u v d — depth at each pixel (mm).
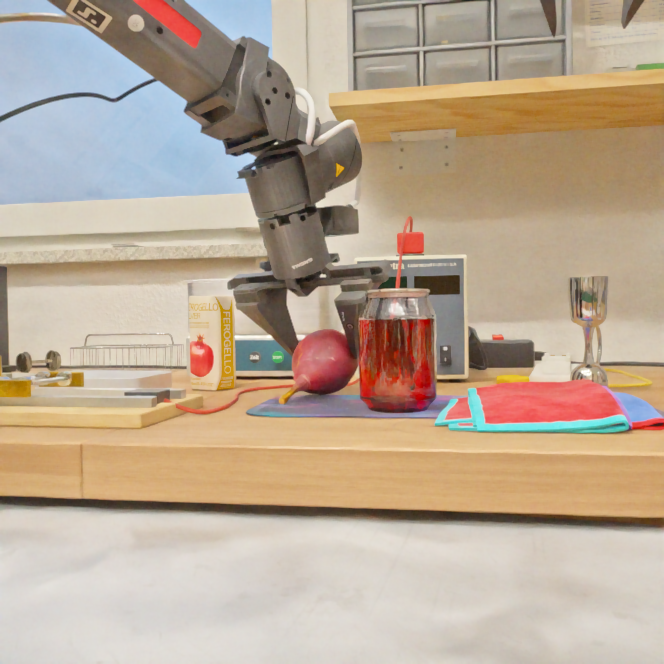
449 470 405
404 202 1079
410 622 281
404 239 766
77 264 1178
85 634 274
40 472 451
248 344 860
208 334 733
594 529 396
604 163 1026
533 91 848
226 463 428
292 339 692
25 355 1010
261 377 900
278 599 305
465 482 403
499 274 1057
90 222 1204
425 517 425
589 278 641
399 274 761
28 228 1225
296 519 425
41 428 506
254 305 653
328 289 852
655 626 274
